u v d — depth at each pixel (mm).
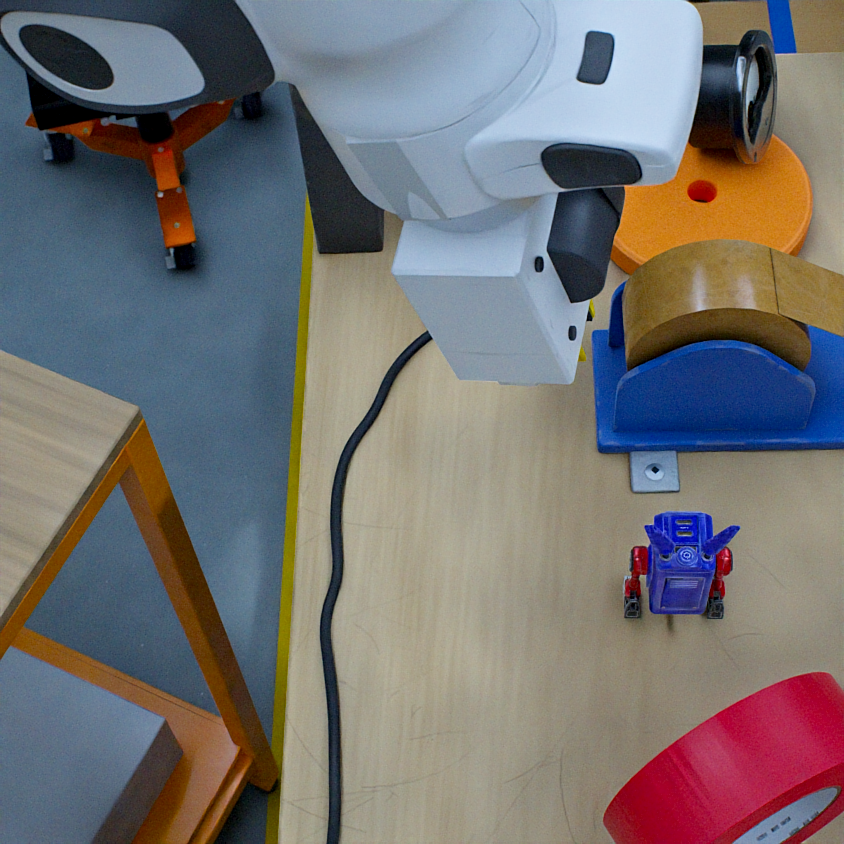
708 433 998
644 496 990
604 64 516
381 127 506
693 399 967
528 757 905
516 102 512
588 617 949
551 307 595
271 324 2131
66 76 513
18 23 492
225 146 2303
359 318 1073
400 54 478
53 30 489
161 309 2154
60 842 1514
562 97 513
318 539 986
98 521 1985
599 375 1025
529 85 513
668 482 990
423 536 983
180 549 1282
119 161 2298
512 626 948
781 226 1068
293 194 2249
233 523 1973
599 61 517
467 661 938
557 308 602
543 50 515
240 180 2267
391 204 546
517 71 505
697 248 930
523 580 964
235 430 2045
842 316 939
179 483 2008
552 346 601
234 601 1917
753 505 983
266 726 1830
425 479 1004
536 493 995
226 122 2327
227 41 479
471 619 952
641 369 943
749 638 936
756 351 924
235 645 1886
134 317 2149
